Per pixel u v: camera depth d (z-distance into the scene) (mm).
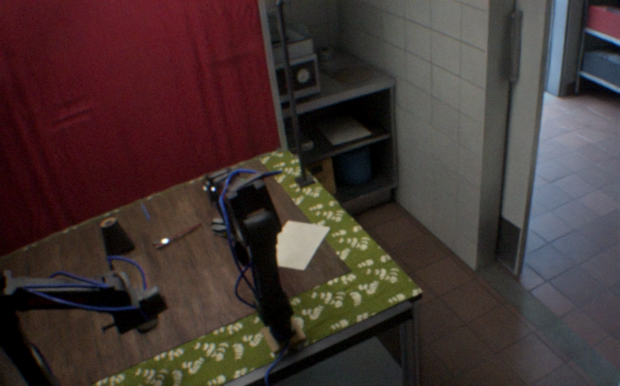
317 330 1387
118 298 1013
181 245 1661
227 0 1657
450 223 2619
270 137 2058
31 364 955
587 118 3848
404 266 2632
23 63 1367
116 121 1668
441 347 2247
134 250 1648
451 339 2279
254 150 2052
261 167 2009
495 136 2159
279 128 2033
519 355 2203
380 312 1439
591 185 3155
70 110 1546
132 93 1648
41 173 1593
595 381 2088
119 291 1015
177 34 1627
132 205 1850
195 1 1594
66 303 870
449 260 2659
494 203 2391
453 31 2001
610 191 3108
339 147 2622
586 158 3397
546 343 2246
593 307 2397
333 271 1554
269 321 1299
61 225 1734
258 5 1727
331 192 2834
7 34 1285
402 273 1547
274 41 2073
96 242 1688
